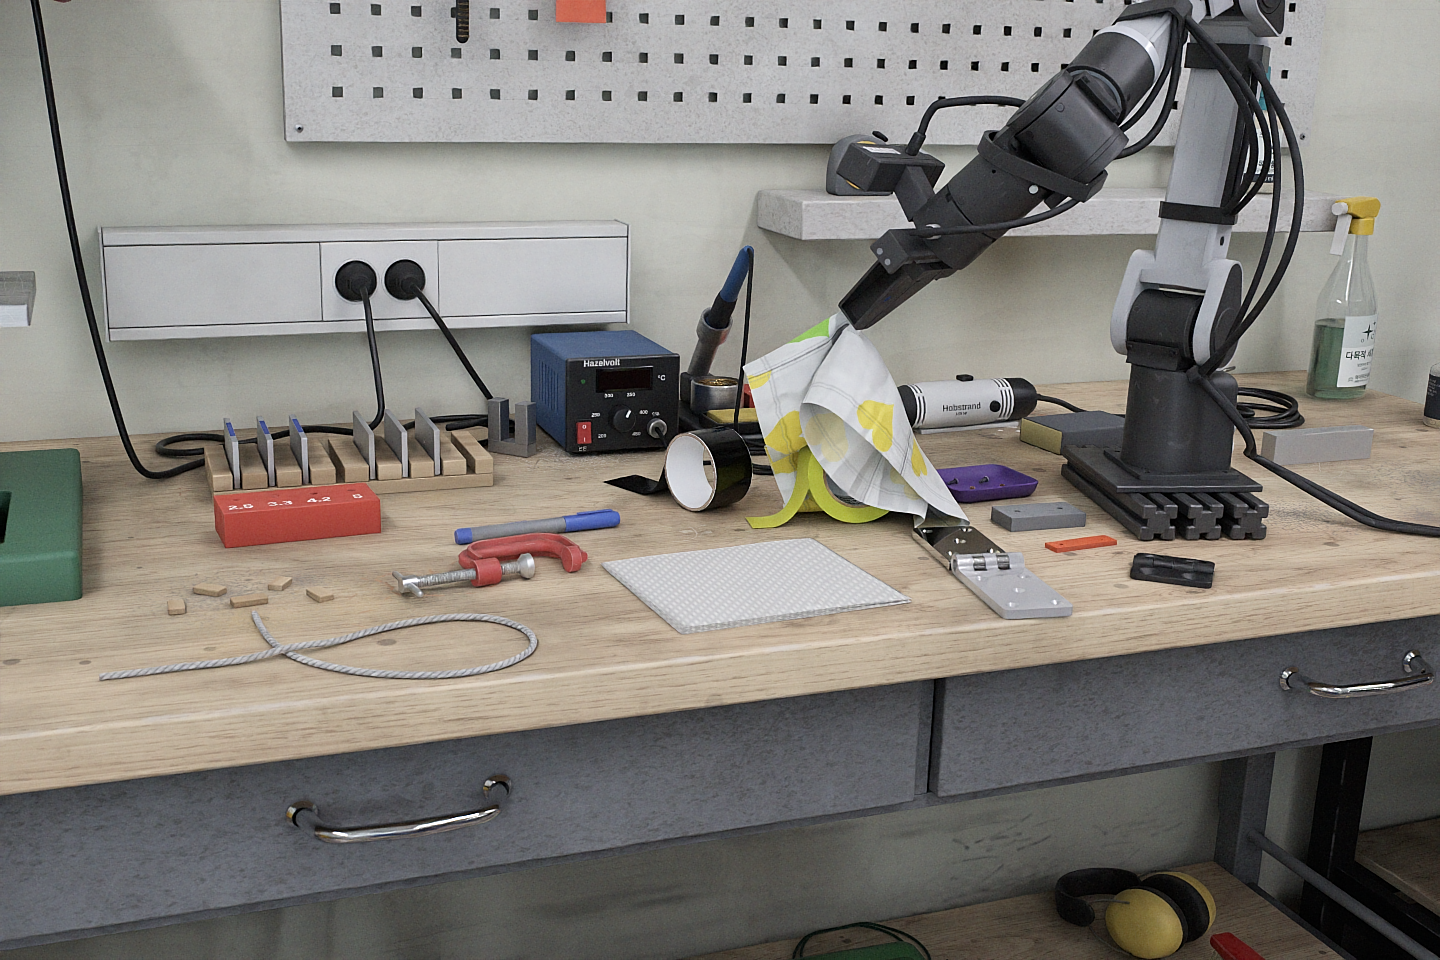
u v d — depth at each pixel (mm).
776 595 1143
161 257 1476
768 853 1949
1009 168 1165
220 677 984
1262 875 2258
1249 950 1819
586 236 1614
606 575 1190
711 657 1045
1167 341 1347
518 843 1092
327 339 1600
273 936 1746
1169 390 1351
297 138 1519
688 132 1654
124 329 1480
